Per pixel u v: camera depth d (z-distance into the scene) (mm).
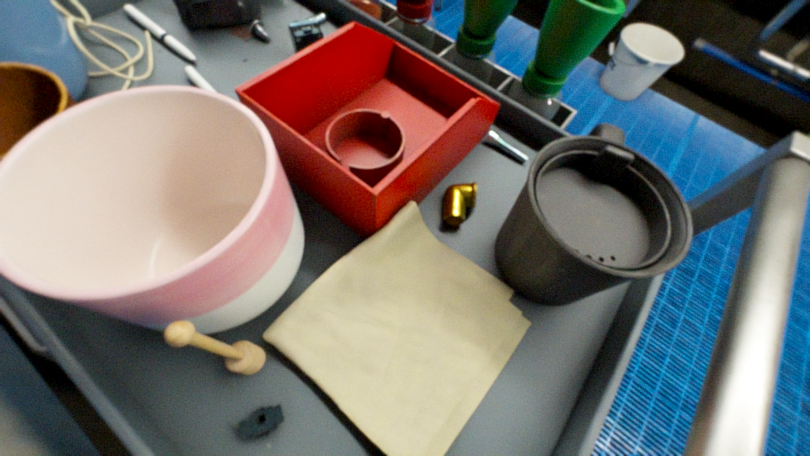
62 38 306
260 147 232
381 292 283
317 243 305
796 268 1377
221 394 241
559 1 316
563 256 219
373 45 362
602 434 1010
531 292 284
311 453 230
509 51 1883
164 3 446
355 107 386
